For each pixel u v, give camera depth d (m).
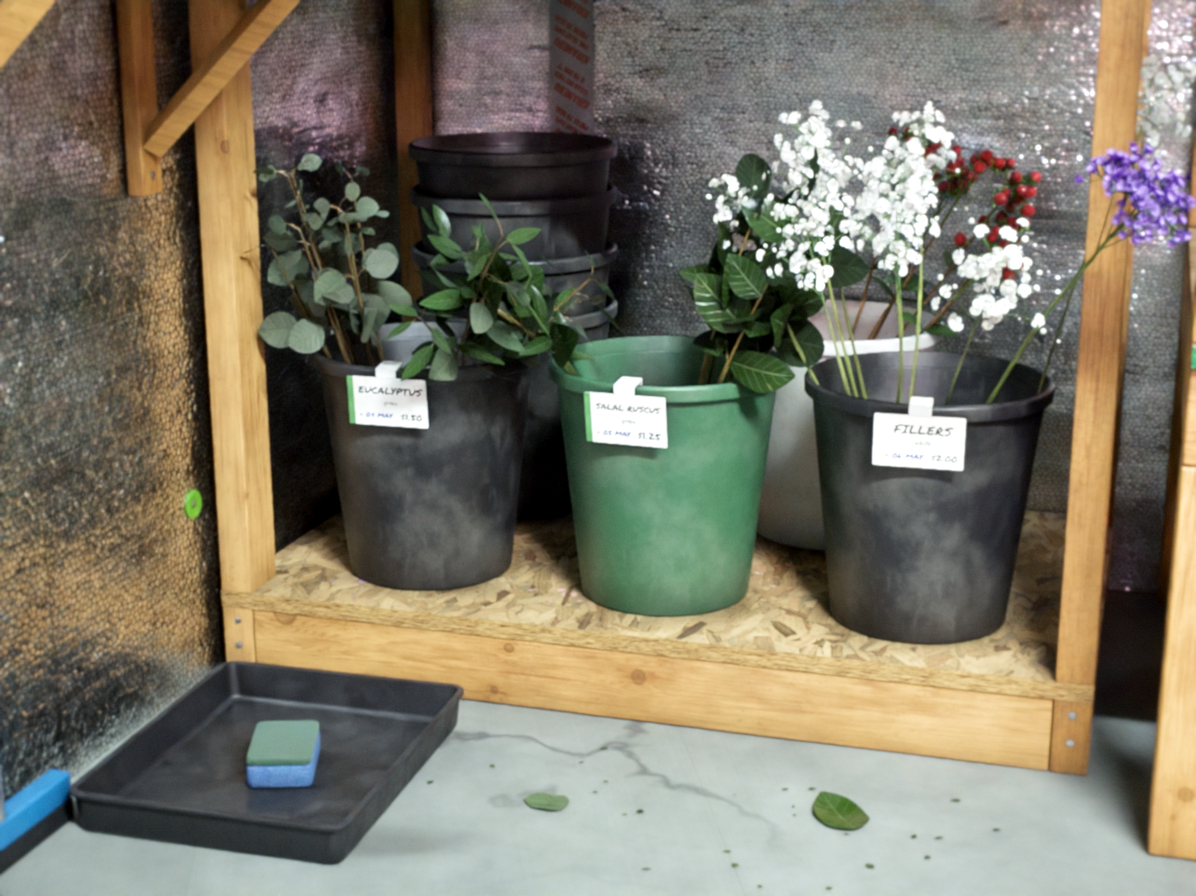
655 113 2.404
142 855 1.690
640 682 1.969
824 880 1.643
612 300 2.373
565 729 1.964
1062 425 2.351
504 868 1.667
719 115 2.380
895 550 1.896
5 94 1.654
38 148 1.710
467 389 2.015
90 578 1.855
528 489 2.333
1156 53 2.202
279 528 2.259
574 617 2.011
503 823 1.753
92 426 1.838
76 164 1.774
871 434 1.865
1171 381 2.296
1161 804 1.667
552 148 2.427
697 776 1.852
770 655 1.915
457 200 2.219
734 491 1.982
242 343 2.022
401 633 2.042
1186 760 1.649
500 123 2.472
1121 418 2.326
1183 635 1.621
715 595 2.017
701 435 1.935
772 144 2.369
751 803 1.793
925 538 1.882
